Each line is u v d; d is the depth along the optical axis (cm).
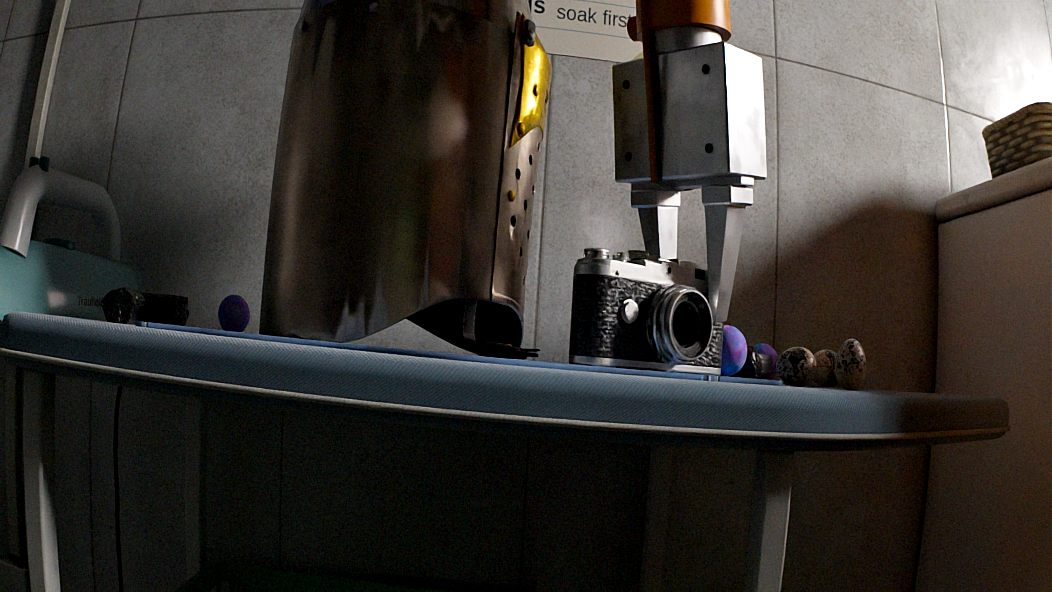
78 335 38.6
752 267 81.8
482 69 51.2
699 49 46.0
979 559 66.5
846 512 81.4
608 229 81.0
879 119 83.6
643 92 50.4
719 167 45.8
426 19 48.6
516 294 55.4
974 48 85.3
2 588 71.7
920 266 83.2
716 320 49.5
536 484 79.5
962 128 84.5
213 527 77.2
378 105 47.7
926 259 83.3
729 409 40.5
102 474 76.5
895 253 83.0
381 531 78.3
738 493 80.7
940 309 81.0
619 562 79.6
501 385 39.9
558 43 81.4
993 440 66.9
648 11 48.0
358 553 78.1
